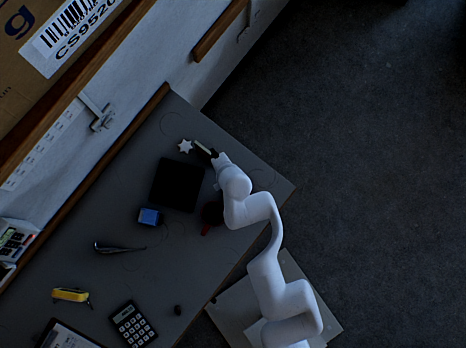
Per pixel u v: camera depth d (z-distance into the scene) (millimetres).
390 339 3068
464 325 3090
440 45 3217
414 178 3147
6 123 571
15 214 1766
